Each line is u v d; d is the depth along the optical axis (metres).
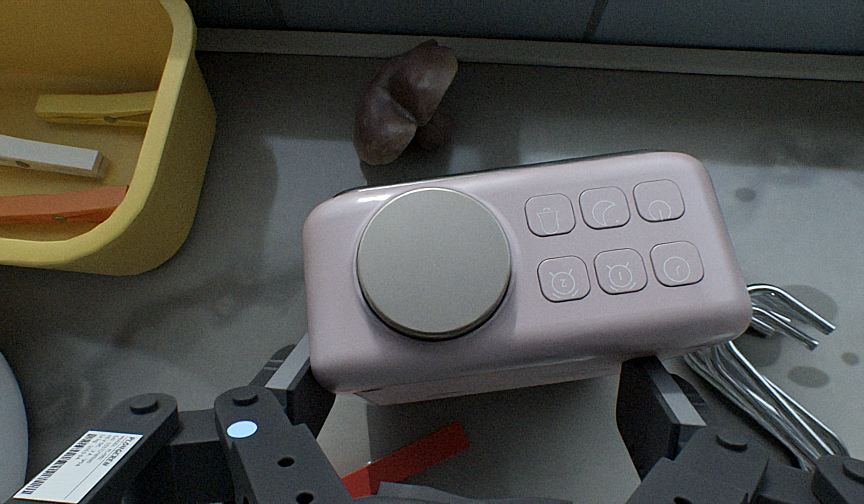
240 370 0.222
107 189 0.227
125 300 0.233
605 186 0.125
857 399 0.207
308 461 0.083
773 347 0.215
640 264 0.119
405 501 0.084
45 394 0.222
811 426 0.197
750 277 0.224
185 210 0.226
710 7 0.233
